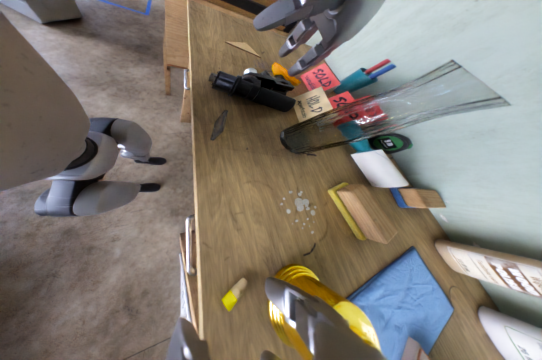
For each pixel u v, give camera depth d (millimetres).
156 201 884
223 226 176
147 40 1530
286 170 252
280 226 201
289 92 380
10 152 114
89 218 748
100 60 1214
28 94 115
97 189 299
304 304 111
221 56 348
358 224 231
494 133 285
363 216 222
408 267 241
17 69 104
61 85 155
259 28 156
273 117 308
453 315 232
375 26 459
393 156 413
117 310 642
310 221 221
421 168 366
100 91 1088
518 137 265
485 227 290
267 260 175
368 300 192
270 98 267
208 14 428
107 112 1033
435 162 347
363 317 129
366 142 316
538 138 250
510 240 268
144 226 809
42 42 1109
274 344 142
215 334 132
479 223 296
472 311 249
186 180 1003
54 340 557
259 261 172
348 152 345
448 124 332
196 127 229
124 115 1066
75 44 1202
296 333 126
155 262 757
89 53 1209
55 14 1178
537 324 247
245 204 198
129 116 1075
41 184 745
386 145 368
